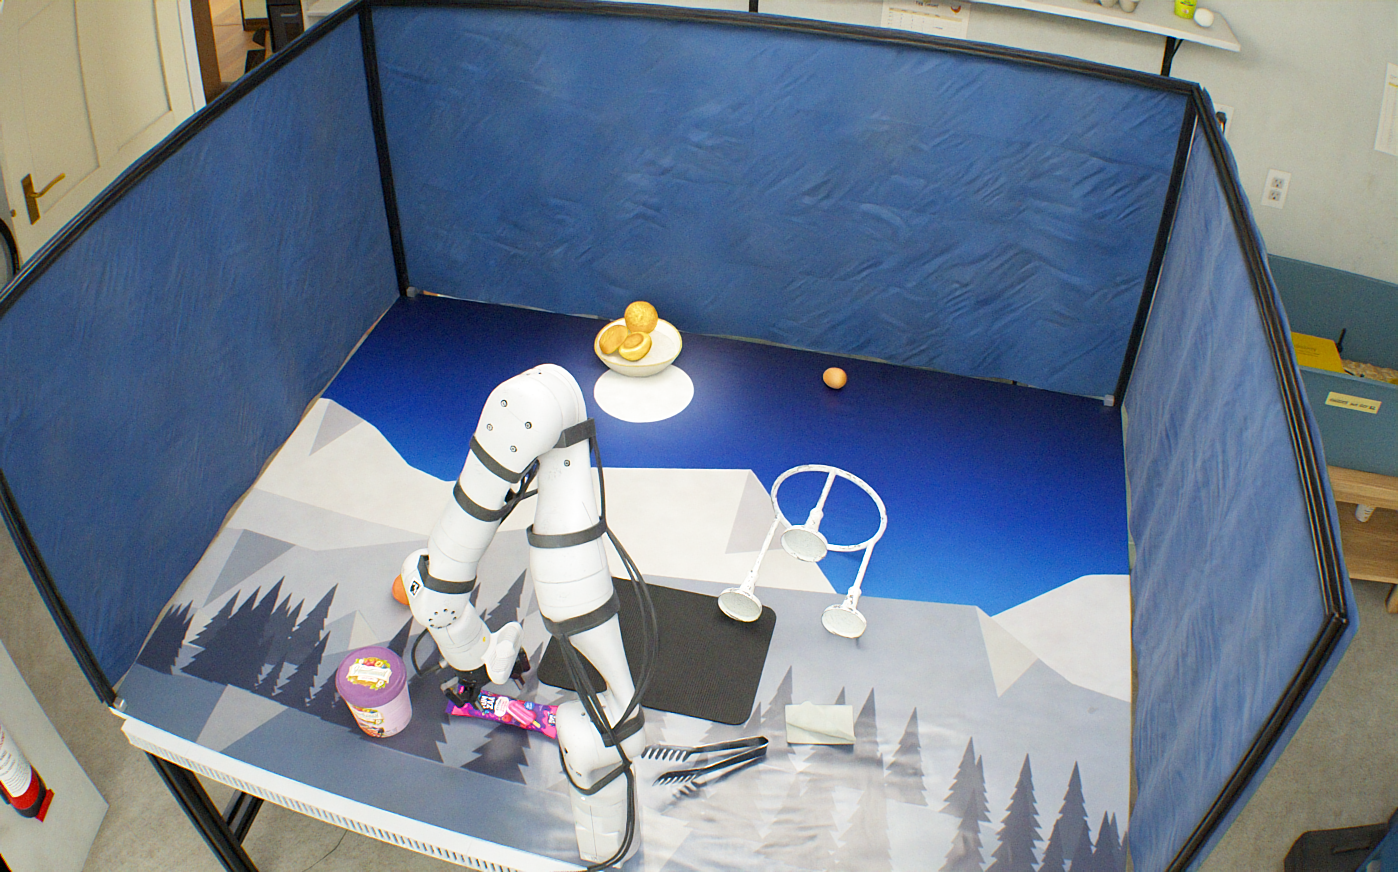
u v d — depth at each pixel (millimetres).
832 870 1533
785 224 2303
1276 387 1287
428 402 2326
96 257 1531
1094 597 1936
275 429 2185
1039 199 2126
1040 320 2295
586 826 1473
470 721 1721
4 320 1329
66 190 2723
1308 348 2705
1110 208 2086
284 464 2170
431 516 2070
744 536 2048
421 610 1372
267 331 2086
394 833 1560
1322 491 1040
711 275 2422
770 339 2503
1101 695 1769
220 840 1987
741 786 1644
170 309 1771
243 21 6203
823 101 2101
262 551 1985
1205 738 1314
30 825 1898
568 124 2266
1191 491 1634
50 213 2659
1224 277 1627
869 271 2330
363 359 2439
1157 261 2109
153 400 1755
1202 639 1438
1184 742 1396
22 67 2341
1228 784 1108
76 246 1476
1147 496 1975
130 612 1752
